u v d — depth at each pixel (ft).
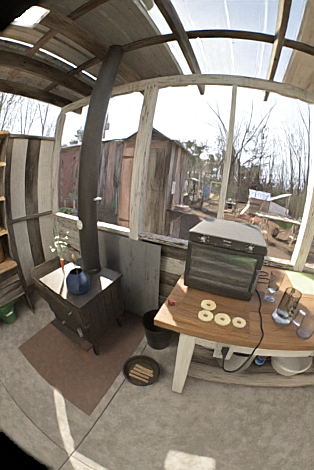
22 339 2.618
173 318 1.980
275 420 1.827
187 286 2.752
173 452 1.219
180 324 1.914
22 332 2.838
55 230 5.765
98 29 1.359
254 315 2.157
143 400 2.466
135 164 4.101
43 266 4.997
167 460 0.986
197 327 1.894
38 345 2.776
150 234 4.684
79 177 3.146
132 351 3.827
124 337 4.248
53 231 5.767
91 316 3.057
